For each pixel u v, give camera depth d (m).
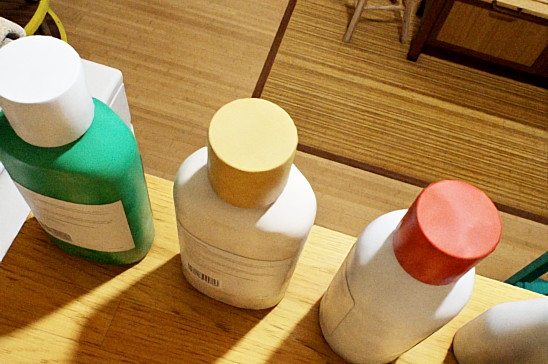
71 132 0.295
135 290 0.432
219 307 0.433
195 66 2.313
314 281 0.452
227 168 0.261
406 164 2.186
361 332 0.356
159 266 0.444
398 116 2.300
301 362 0.419
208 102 2.229
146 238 0.421
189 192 0.308
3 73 0.270
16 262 0.433
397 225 0.306
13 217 0.587
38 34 1.739
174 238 0.457
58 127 0.285
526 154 2.277
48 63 0.276
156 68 2.285
